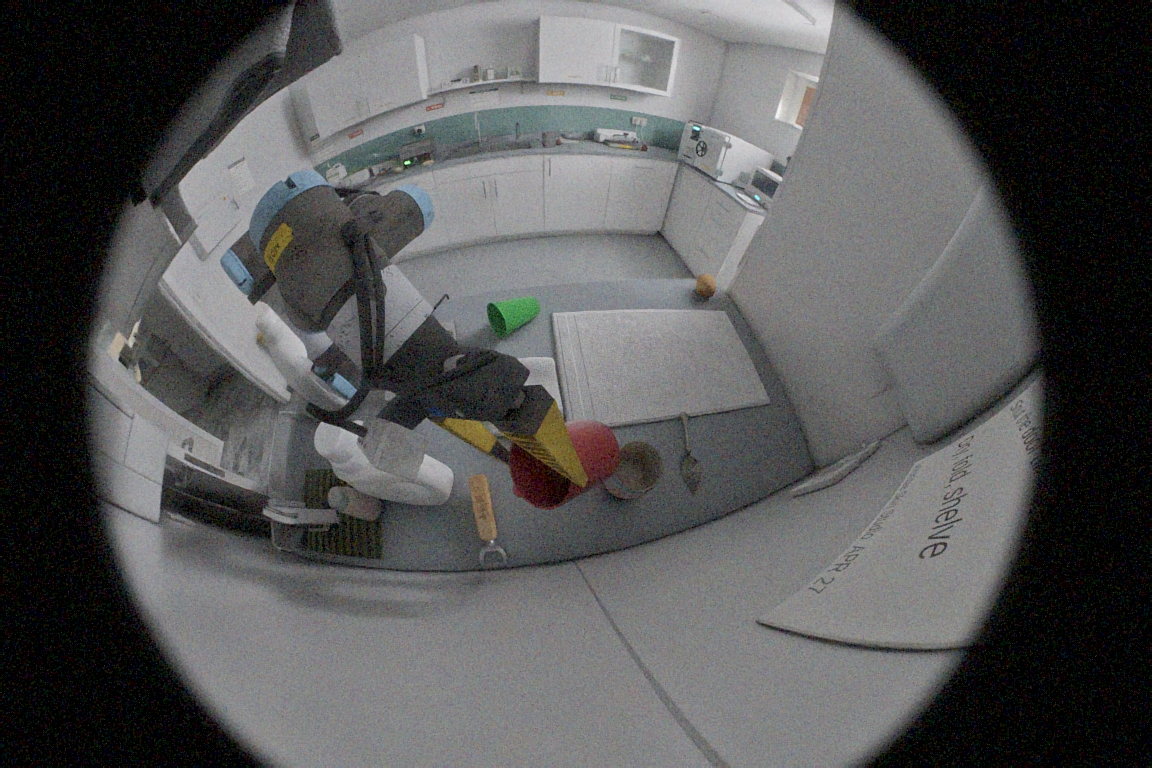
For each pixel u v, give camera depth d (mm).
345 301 108
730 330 639
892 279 210
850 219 255
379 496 340
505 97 1397
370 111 970
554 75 1123
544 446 156
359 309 106
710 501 436
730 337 626
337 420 120
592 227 2303
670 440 493
